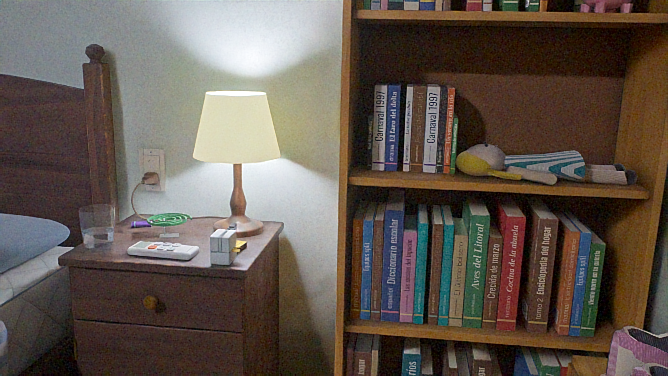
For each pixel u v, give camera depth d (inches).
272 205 61.68
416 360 54.14
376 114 51.63
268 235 56.48
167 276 49.26
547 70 54.38
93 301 50.70
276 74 58.55
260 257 51.86
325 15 56.67
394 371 63.20
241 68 58.87
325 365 65.06
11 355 49.30
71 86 60.35
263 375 57.85
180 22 58.62
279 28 57.51
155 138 61.69
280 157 60.41
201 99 60.11
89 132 59.91
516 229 50.17
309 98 58.66
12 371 49.53
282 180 60.93
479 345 55.89
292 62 58.08
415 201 58.74
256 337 54.28
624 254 51.62
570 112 54.95
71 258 49.45
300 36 57.42
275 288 61.35
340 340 52.38
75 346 51.81
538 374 52.94
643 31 49.82
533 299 51.40
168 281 49.35
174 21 58.68
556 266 53.45
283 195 61.28
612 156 55.34
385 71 56.28
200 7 58.04
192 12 58.25
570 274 50.44
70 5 59.67
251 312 52.02
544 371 52.72
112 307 50.60
